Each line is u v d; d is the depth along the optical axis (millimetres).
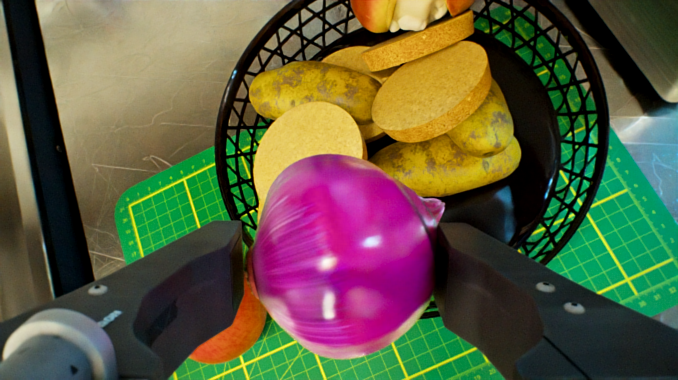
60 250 397
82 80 448
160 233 383
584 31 360
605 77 347
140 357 87
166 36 442
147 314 110
